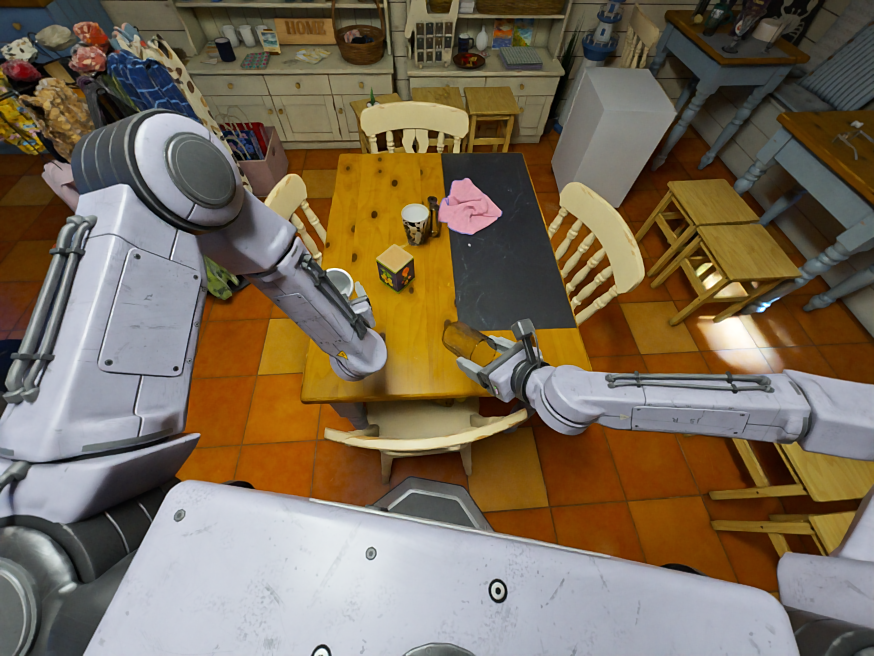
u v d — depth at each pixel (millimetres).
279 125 2405
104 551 195
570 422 422
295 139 2500
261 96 2237
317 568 164
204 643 149
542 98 2397
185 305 261
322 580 161
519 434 1506
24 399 199
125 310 224
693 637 154
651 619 157
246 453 1437
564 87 2510
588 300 1906
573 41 2254
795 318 1876
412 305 947
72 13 1908
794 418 334
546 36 2385
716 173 2564
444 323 918
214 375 1617
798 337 1810
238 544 168
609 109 1713
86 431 200
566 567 167
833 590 221
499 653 149
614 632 154
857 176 1321
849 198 1377
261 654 147
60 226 2108
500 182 1243
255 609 155
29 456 187
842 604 214
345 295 610
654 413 389
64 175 1142
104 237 223
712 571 1260
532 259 1047
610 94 1796
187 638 149
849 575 218
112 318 218
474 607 157
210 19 2182
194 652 147
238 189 296
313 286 404
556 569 166
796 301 1938
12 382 203
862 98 1985
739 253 1509
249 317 1793
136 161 230
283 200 1064
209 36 2257
